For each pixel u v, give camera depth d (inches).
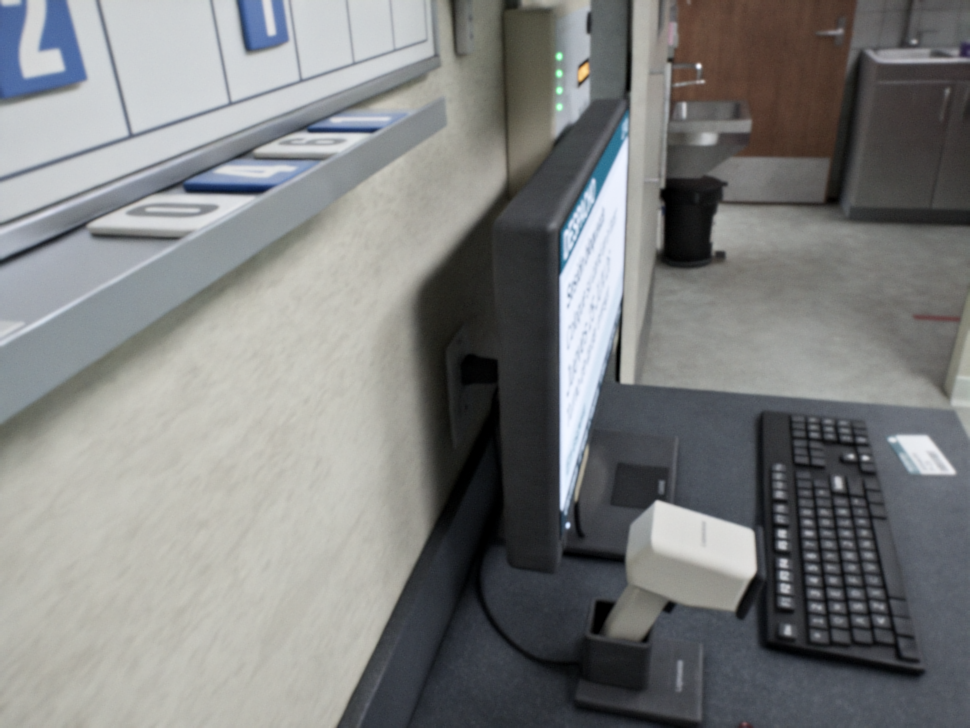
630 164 87.97
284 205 11.77
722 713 27.15
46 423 11.62
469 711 27.76
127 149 12.10
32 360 7.44
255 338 17.09
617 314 42.62
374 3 20.53
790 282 153.09
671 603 26.25
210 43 13.91
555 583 33.19
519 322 23.60
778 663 28.90
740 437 42.27
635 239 91.72
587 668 27.63
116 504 13.22
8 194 10.07
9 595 11.21
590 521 35.64
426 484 29.67
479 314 35.31
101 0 11.35
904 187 175.46
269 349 17.70
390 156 15.65
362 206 22.03
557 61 35.90
